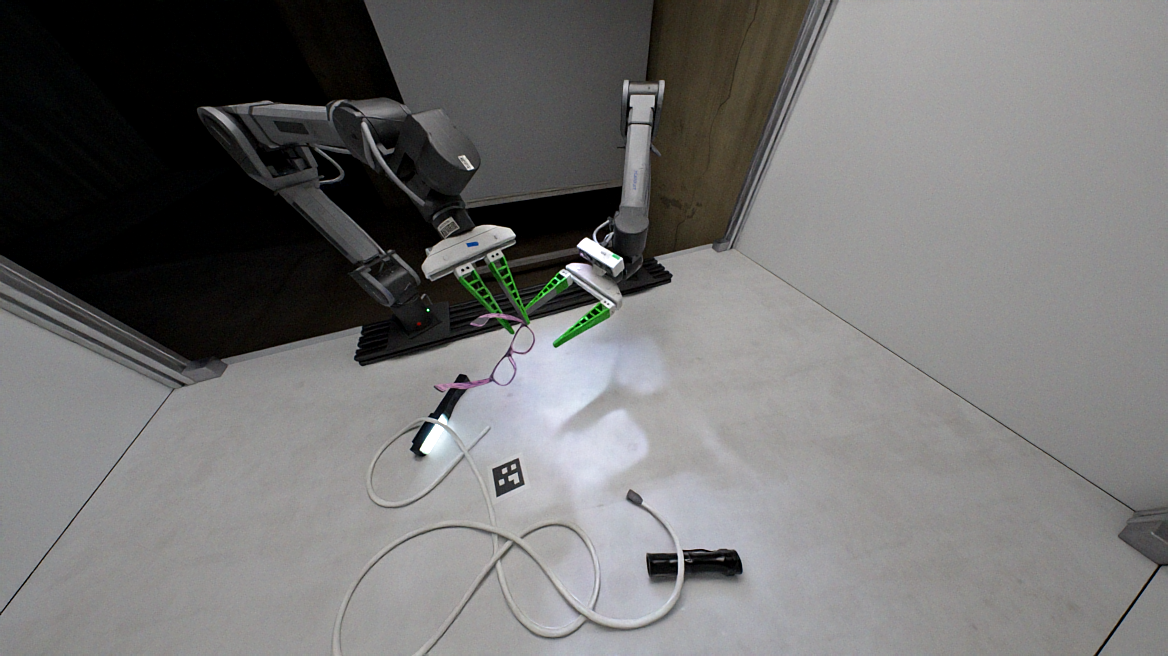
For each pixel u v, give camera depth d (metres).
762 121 1.091
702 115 1.345
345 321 1.919
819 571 0.379
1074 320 0.432
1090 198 0.395
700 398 0.569
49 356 0.444
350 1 2.229
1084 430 0.450
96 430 0.469
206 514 0.427
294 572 0.379
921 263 0.570
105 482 0.459
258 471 0.470
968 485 0.454
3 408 0.394
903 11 0.503
